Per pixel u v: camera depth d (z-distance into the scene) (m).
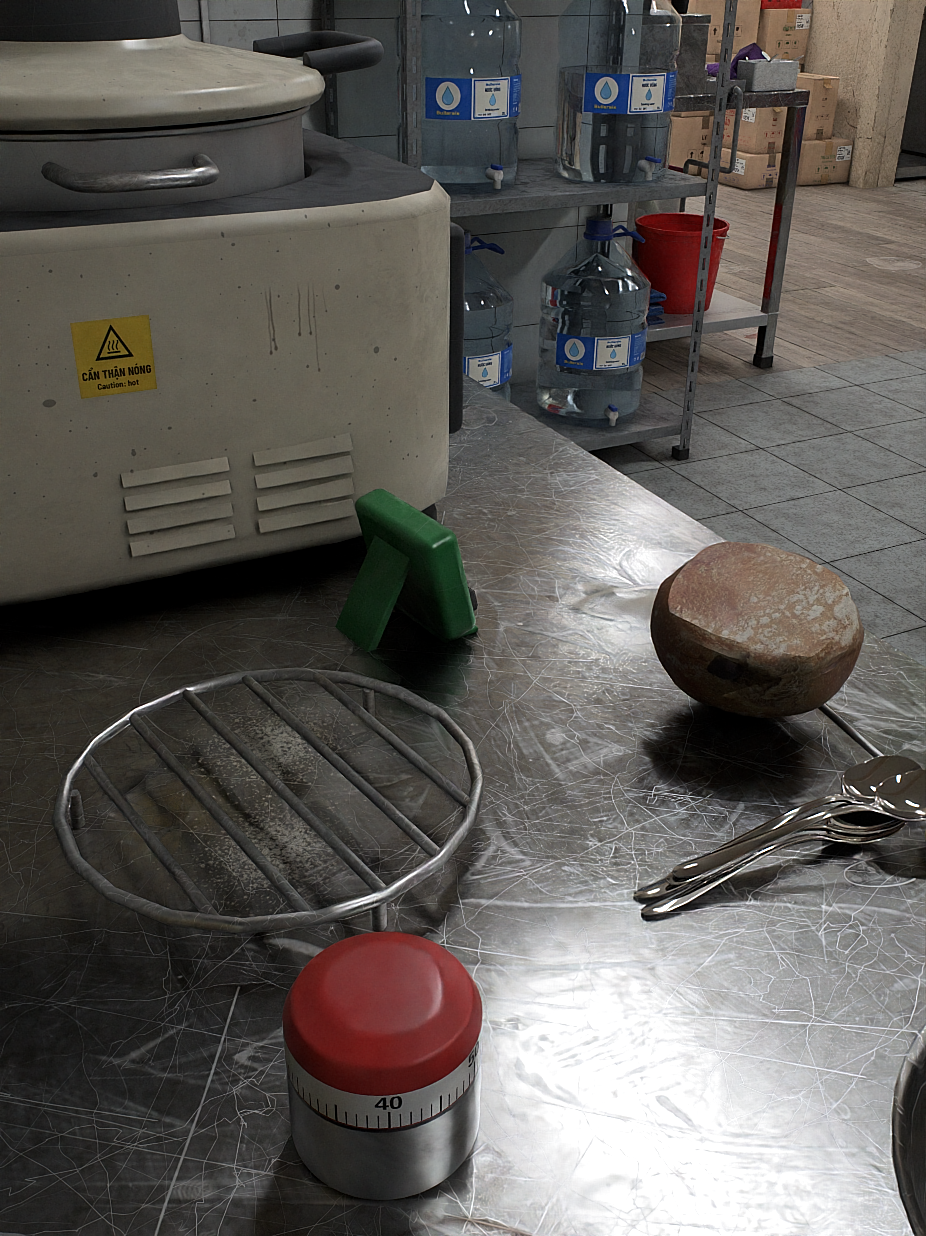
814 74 6.729
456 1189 0.384
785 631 0.579
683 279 3.659
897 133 6.579
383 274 0.691
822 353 3.969
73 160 0.642
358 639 0.679
